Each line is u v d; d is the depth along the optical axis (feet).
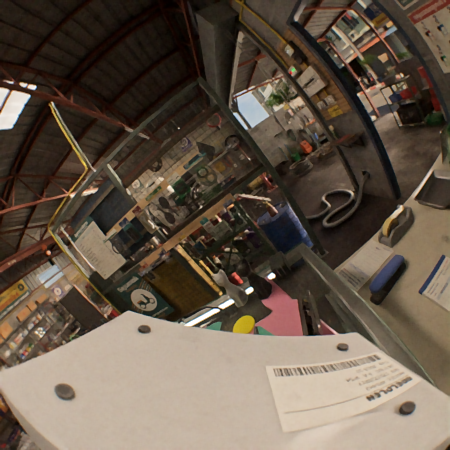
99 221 5.343
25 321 9.299
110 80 7.895
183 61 10.218
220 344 0.231
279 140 19.177
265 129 18.887
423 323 0.654
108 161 4.722
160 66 9.404
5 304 8.680
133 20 5.015
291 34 3.635
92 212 5.268
